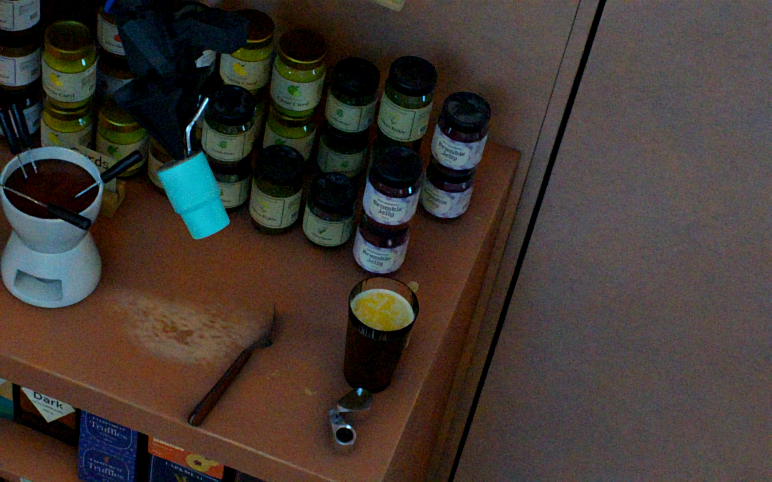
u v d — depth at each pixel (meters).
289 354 1.972
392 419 1.933
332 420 1.892
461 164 2.058
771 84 2.042
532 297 2.446
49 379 1.915
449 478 2.845
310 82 2.042
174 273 2.025
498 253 2.405
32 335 1.935
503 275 2.433
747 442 2.506
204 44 1.616
